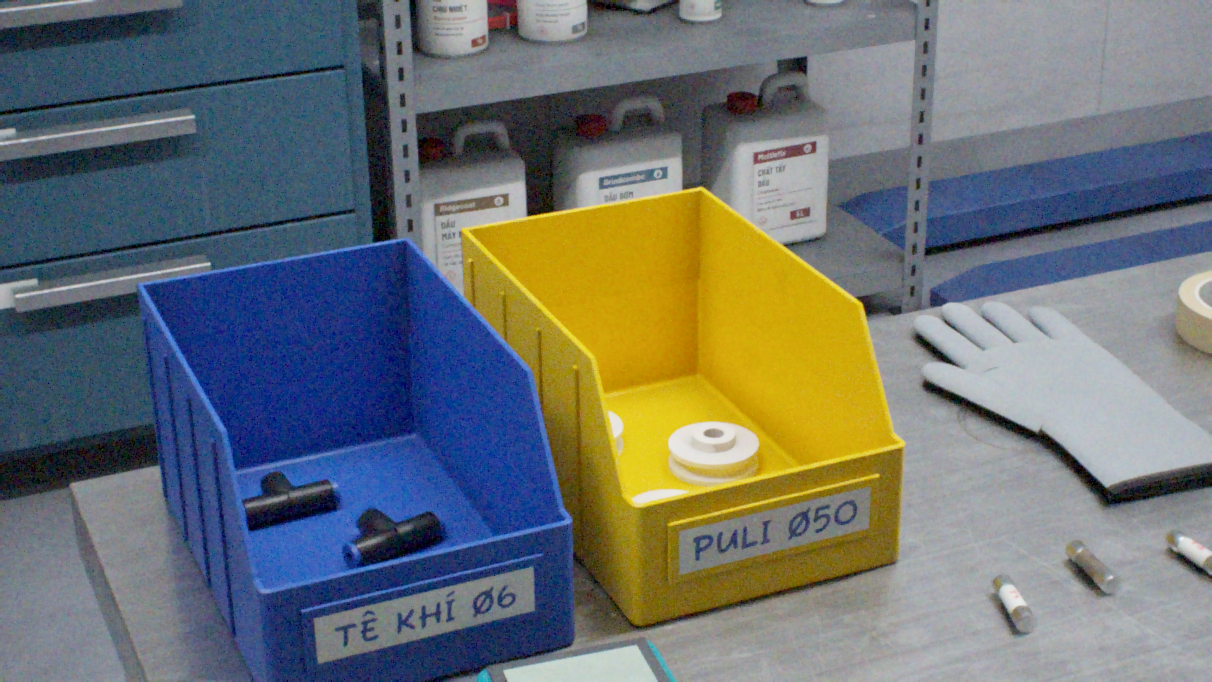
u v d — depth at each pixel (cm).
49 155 263.2
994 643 96.6
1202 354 125.2
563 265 115.6
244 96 270.8
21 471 284.9
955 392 119.5
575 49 300.3
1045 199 365.4
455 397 107.5
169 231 273.8
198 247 276.4
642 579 97.0
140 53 262.8
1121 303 132.3
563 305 116.6
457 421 108.0
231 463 90.4
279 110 273.5
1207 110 405.3
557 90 294.9
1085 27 385.5
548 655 90.0
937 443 115.1
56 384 275.8
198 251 276.6
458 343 105.2
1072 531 106.0
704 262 118.7
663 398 119.8
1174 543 103.5
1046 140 391.8
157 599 101.2
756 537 98.6
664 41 303.4
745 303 114.5
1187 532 105.8
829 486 99.3
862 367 102.9
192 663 96.0
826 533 100.3
